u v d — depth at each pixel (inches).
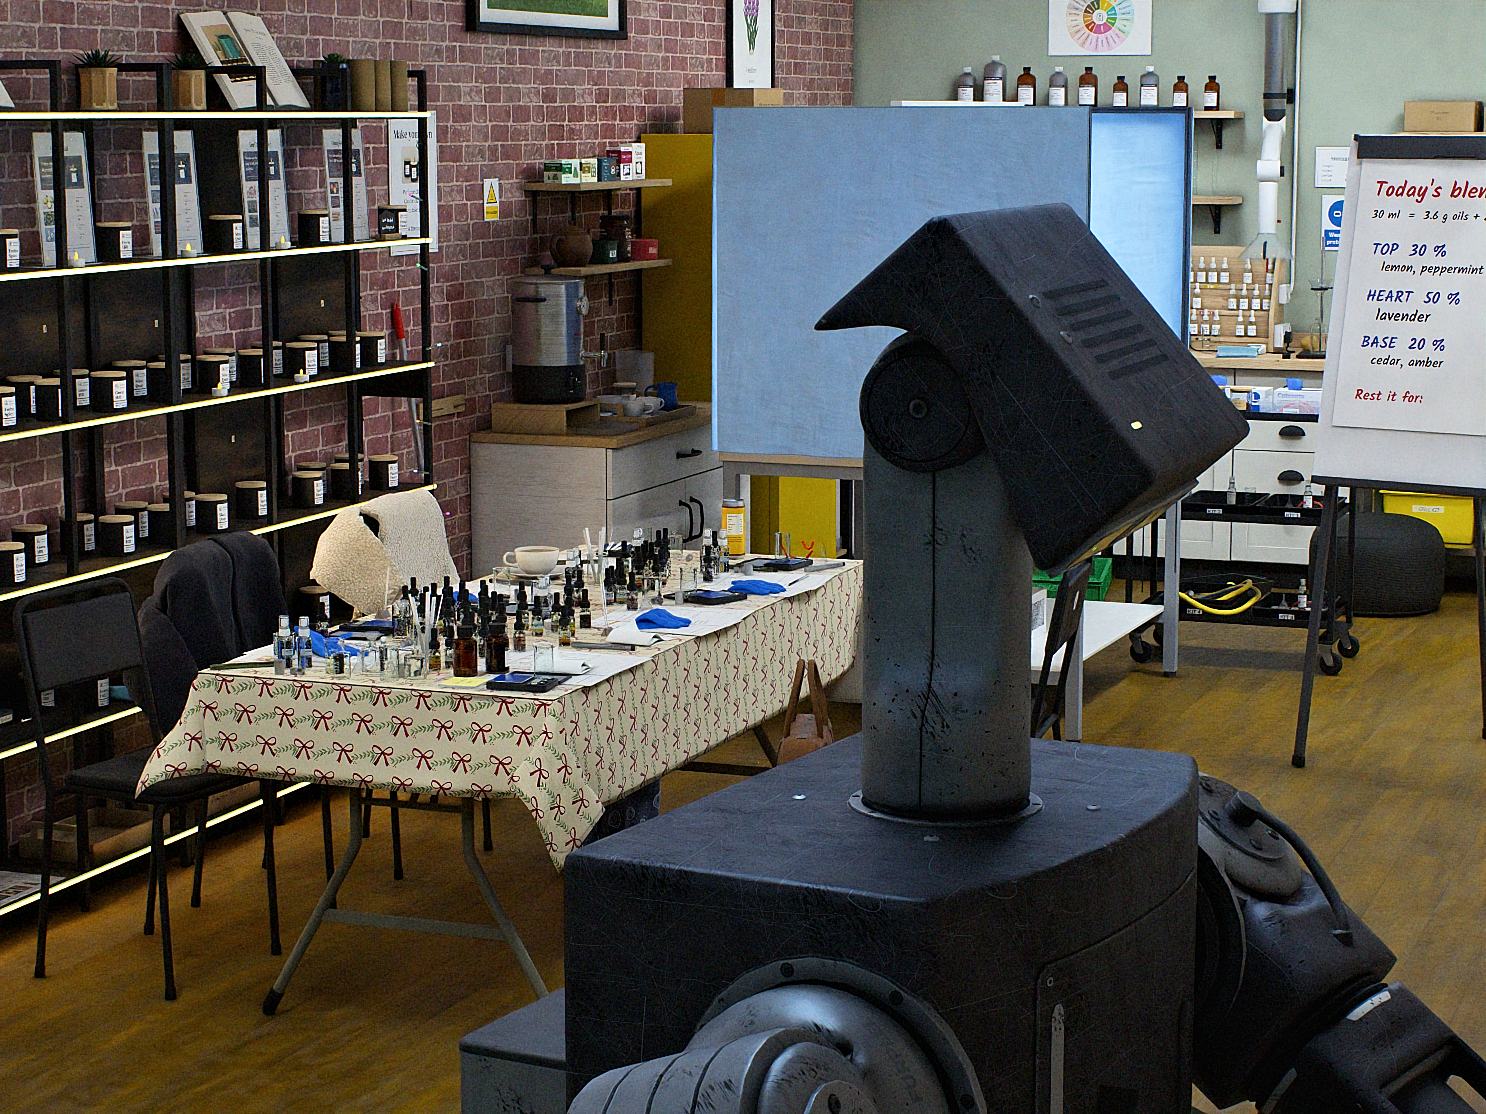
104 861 268.98
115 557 271.54
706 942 43.85
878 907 42.38
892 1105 40.85
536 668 224.65
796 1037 40.16
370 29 327.63
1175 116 367.93
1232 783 316.42
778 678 260.41
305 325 315.80
